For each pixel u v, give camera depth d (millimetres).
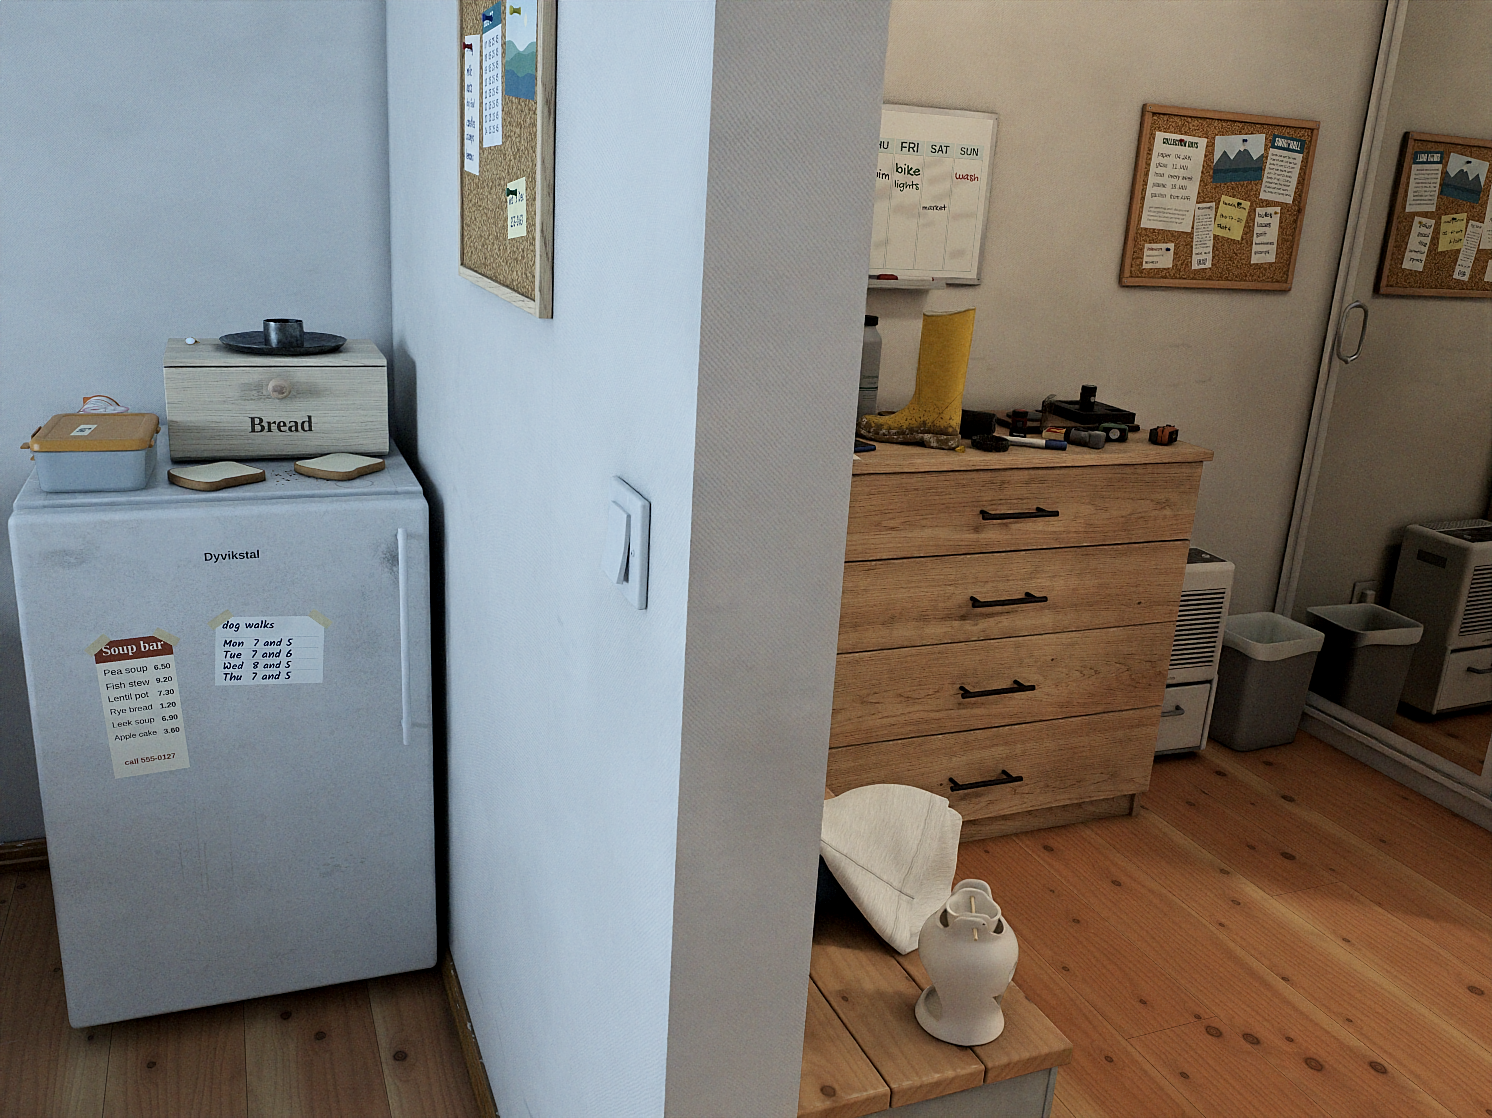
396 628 1883
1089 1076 1979
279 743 1866
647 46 883
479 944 1811
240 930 1929
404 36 1976
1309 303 3151
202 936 1909
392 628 1880
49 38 1995
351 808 1940
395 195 2182
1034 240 2795
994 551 2452
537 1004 1446
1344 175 3074
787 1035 1026
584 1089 1253
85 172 2069
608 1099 1165
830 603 918
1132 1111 1908
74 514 1674
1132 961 2287
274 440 1982
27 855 2346
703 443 843
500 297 1332
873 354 2590
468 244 1511
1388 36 2954
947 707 2507
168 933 1887
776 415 857
